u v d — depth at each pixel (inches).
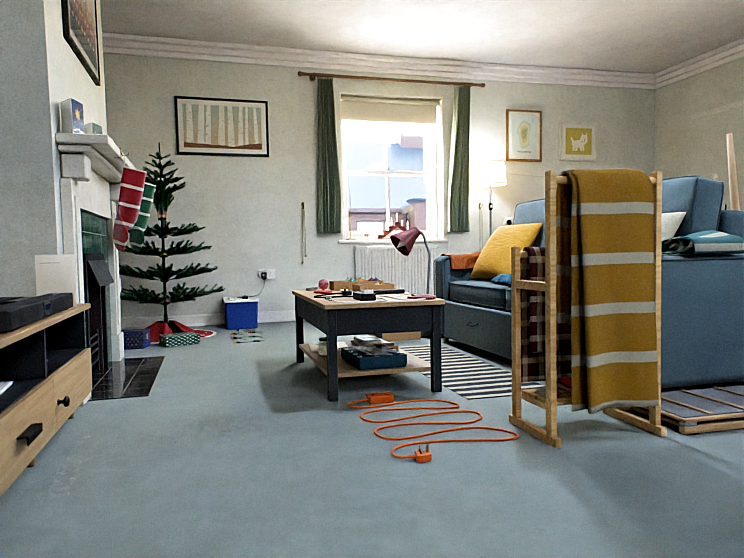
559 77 238.00
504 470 66.66
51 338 92.14
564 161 242.75
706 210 103.43
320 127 209.39
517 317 82.24
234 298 195.60
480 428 82.04
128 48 195.49
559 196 75.83
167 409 95.51
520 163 237.40
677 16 187.33
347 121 221.56
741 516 55.13
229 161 206.80
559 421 85.08
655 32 200.52
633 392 75.12
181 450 75.48
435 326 102.75
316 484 63.54
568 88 241.74
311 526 53.95
